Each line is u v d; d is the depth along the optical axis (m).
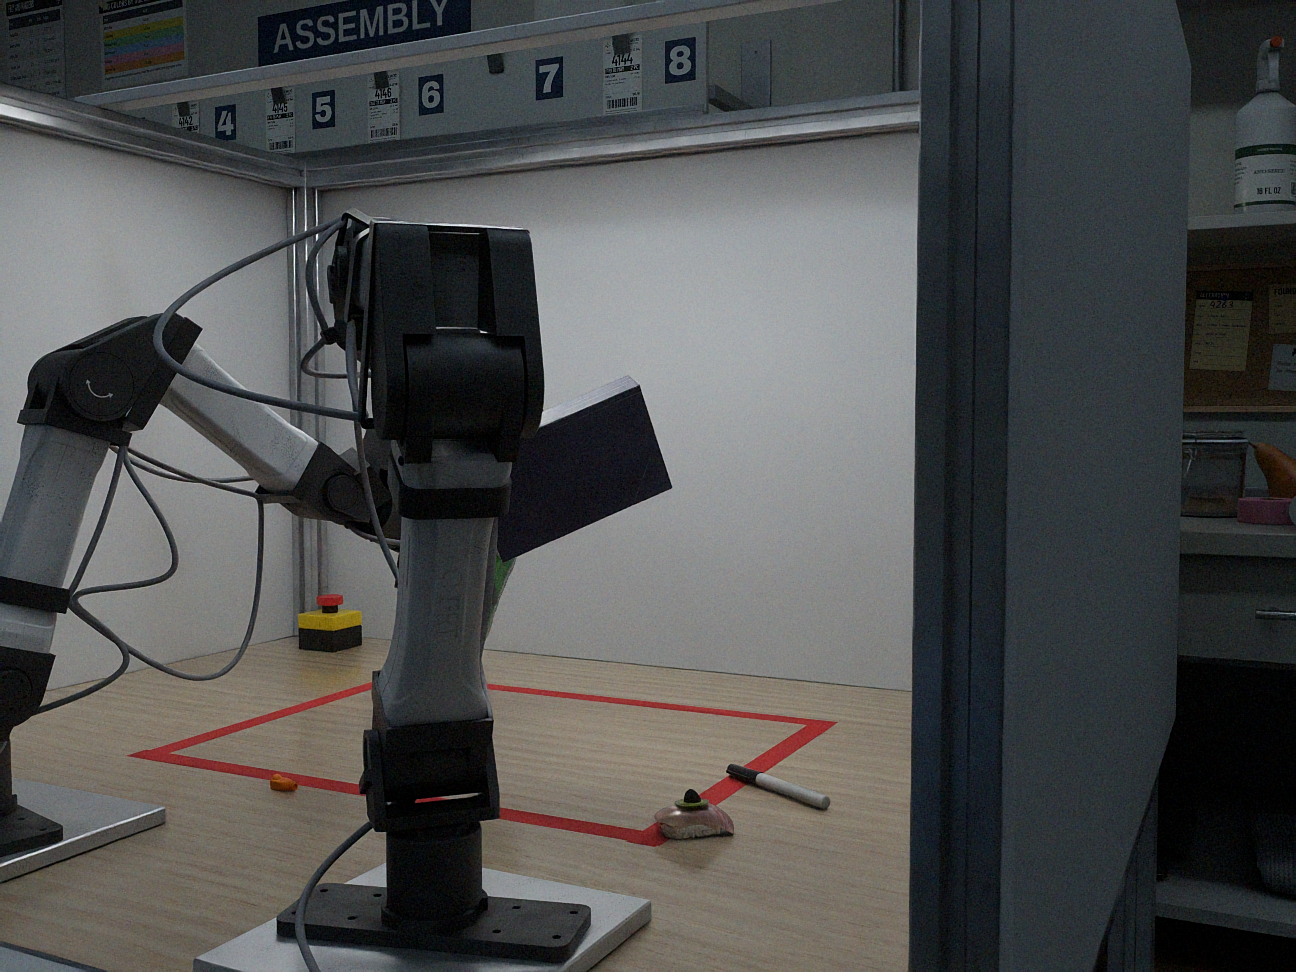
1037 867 0.598
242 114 2.687
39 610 1.049
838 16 2.351
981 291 0.535
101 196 1.673
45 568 1.054
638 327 1.762
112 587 1.075
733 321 1.697
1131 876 1.459
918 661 0.556
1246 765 2.090
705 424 1.723
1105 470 0.799
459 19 2.716
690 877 0.964
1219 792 2.070
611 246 1.774
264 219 1.943
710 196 1.703
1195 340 2.099
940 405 0.546
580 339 1.804
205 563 1.853
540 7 2.629
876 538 1.623
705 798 1.162
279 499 1.220
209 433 1.161
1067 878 0.691
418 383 0.696
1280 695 2.062
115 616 1.711
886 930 0.865
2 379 1.550
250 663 1.799
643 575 1.778
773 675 1.697
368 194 1.960
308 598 2.005
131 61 3.155
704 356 1.719
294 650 1.898
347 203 1.980
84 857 1.008
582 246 1.795
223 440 1.164
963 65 0.543
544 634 1.857
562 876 0.967
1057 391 0.615
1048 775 0.621
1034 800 0.585
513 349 0.721
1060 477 0.631
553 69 2.346
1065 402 0.639
